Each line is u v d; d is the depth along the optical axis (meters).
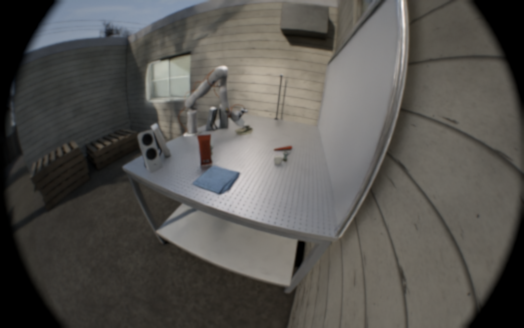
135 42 2.297
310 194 0.751
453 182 0.120
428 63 0.167
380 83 0.373
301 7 1.294
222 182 0.748
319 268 0.689
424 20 0.120
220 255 1.010
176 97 2.829
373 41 0.387
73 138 1.747
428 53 0.157
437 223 0.136
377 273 0.248
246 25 1.787
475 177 0.073
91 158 1.940
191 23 1.911
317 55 1.764
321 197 0.734
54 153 0.990
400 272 0.177
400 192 0.278
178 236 1.083
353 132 0.618
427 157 0.200
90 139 2.272
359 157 0.511
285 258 1.042
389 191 0.328
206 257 0.972
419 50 0.186
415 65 0.219
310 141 1.486
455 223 0.095
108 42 1.770
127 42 2.324
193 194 0.663
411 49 0.218
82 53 1.211
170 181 0.719
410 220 0.214
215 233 1.187
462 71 0.076
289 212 0.633
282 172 0.917
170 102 2.775
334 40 1.587
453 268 0.062
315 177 0.899
